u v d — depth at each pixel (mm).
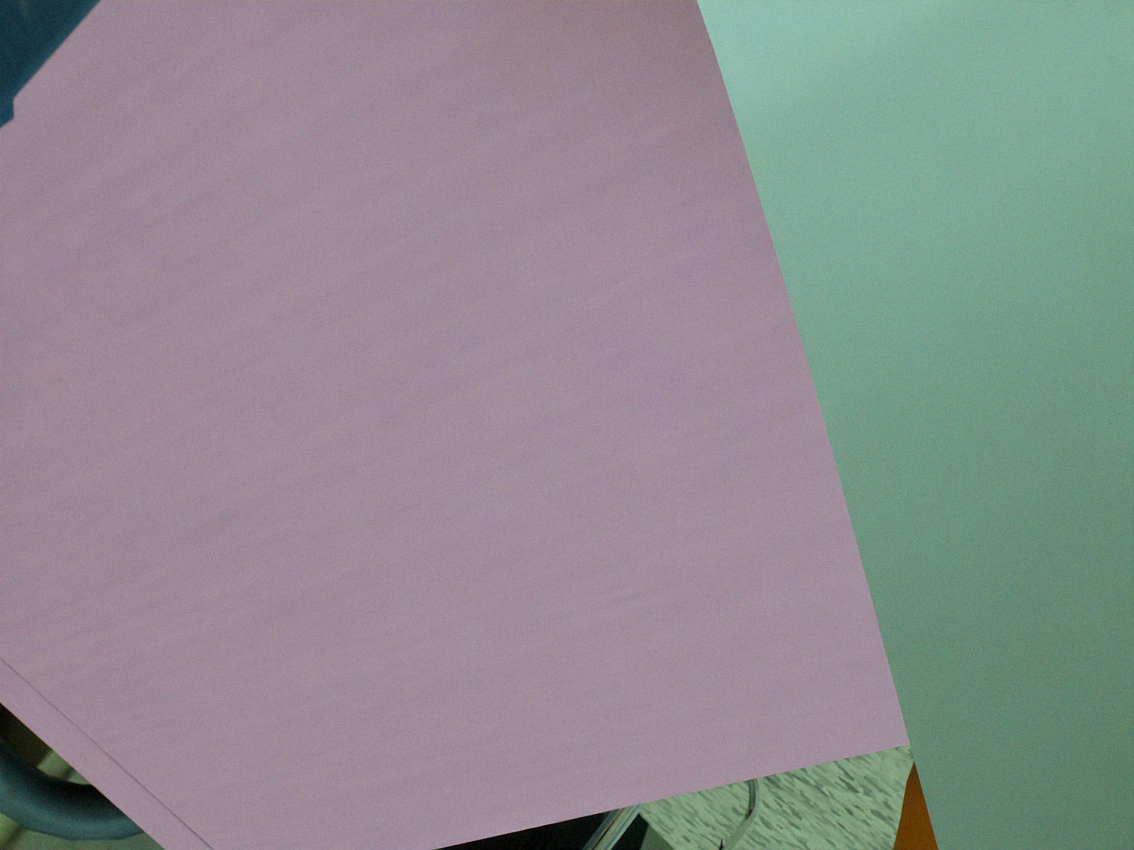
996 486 149
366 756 236
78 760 263
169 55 178
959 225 144
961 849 155
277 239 187
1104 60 138
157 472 217
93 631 242
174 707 246
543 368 184
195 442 211
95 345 208
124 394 211
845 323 146
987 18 137
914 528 151
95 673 248
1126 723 152
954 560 151
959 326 146
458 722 225
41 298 206
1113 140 141
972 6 137
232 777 251
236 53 175
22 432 222
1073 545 150
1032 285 145
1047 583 151
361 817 245
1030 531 150
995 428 148
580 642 207
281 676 232
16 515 233
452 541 205
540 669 213
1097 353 146
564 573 201
